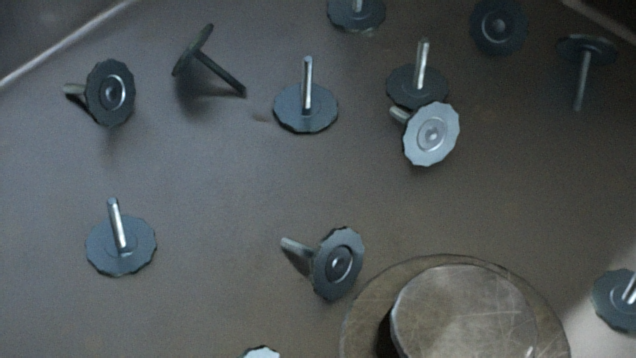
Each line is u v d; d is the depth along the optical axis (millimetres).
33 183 553
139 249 526
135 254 524
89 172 558
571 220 543
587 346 499
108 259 522
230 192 551
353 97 592
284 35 621
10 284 516
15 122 578
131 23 625
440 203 548
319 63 607
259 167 561
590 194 553
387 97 592
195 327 503
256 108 586
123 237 520
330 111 581
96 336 499
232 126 578
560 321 506
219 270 522
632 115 587
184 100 589
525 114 586
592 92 597
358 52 613
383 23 628
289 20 628
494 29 602
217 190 552
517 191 554
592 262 527
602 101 593
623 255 530
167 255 527
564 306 512
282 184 555
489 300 478
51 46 609
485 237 536
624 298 509
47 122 579
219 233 535
